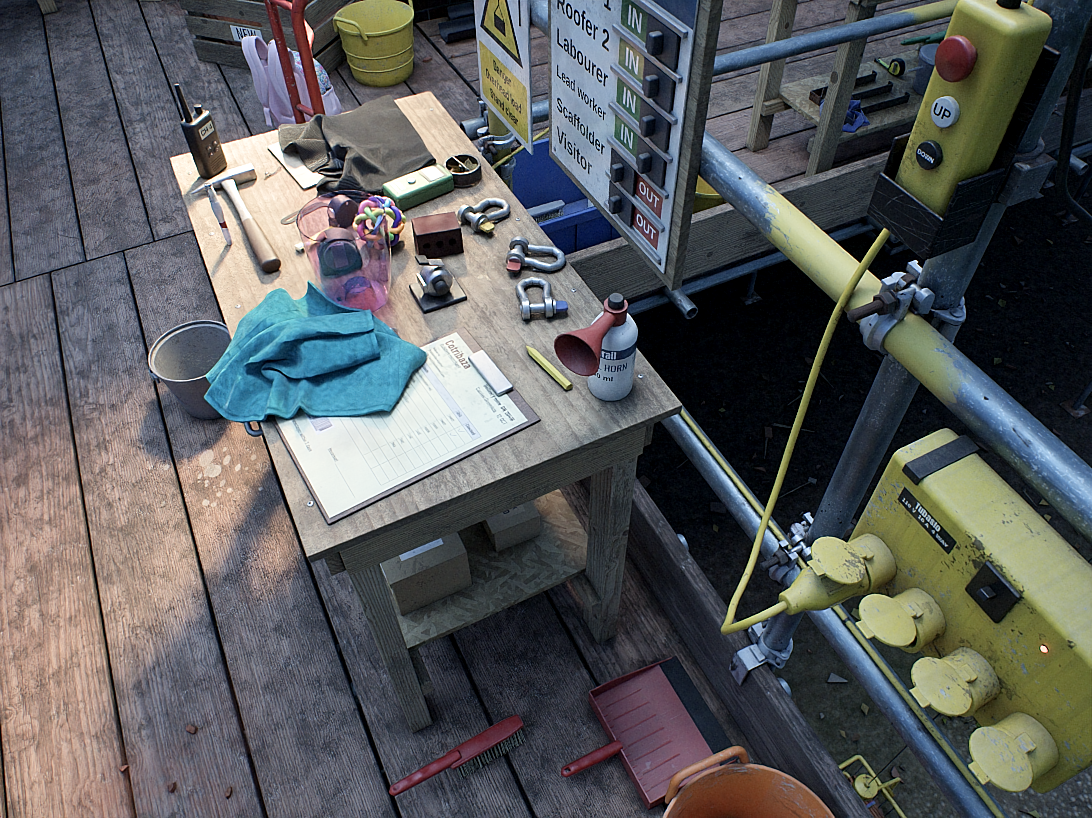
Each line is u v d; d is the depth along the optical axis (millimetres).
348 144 1505
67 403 2252
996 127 642
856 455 1049
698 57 927
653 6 962
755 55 2118
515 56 1430
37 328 2429
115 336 2405
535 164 2606
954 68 608
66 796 1571
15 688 1711
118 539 1953
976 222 714
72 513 2000
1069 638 653
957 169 665
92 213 2800
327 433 1129
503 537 1645
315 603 1843
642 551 1816
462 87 3339
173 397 2248
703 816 1508
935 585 784
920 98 2853
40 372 2311
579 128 1263
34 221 2774
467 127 1882
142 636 1791
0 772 1605
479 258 1379
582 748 1635
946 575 764
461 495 1070
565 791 1582
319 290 1269
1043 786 740
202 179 1536
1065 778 713
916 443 780
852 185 2674
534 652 1768
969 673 737
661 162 1067
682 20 923
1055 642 666
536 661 1754
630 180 1162
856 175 2647
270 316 1195
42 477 2071
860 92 2818
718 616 1576
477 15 1522
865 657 1121
